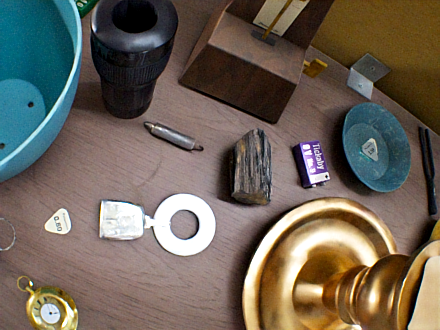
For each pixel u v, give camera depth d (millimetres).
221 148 343
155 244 303
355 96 411
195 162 332
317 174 346
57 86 281
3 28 254
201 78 328
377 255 342
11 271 259
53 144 297
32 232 273
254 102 338
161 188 317
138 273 293
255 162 300
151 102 332
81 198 294
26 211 276
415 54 349
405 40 339
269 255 297
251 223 333
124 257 293
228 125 351
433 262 179
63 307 253
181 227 314
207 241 309
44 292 254
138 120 326
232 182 302
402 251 378
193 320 295
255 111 350
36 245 272
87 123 311
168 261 303
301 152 348
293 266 316
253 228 333
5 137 280
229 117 354
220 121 350
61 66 270
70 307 256
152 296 291
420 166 419
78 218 289
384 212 382
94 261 284
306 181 348
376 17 331
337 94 403
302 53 311
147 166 318
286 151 363
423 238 393
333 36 388
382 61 387
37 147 195
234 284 314
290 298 305
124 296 284
